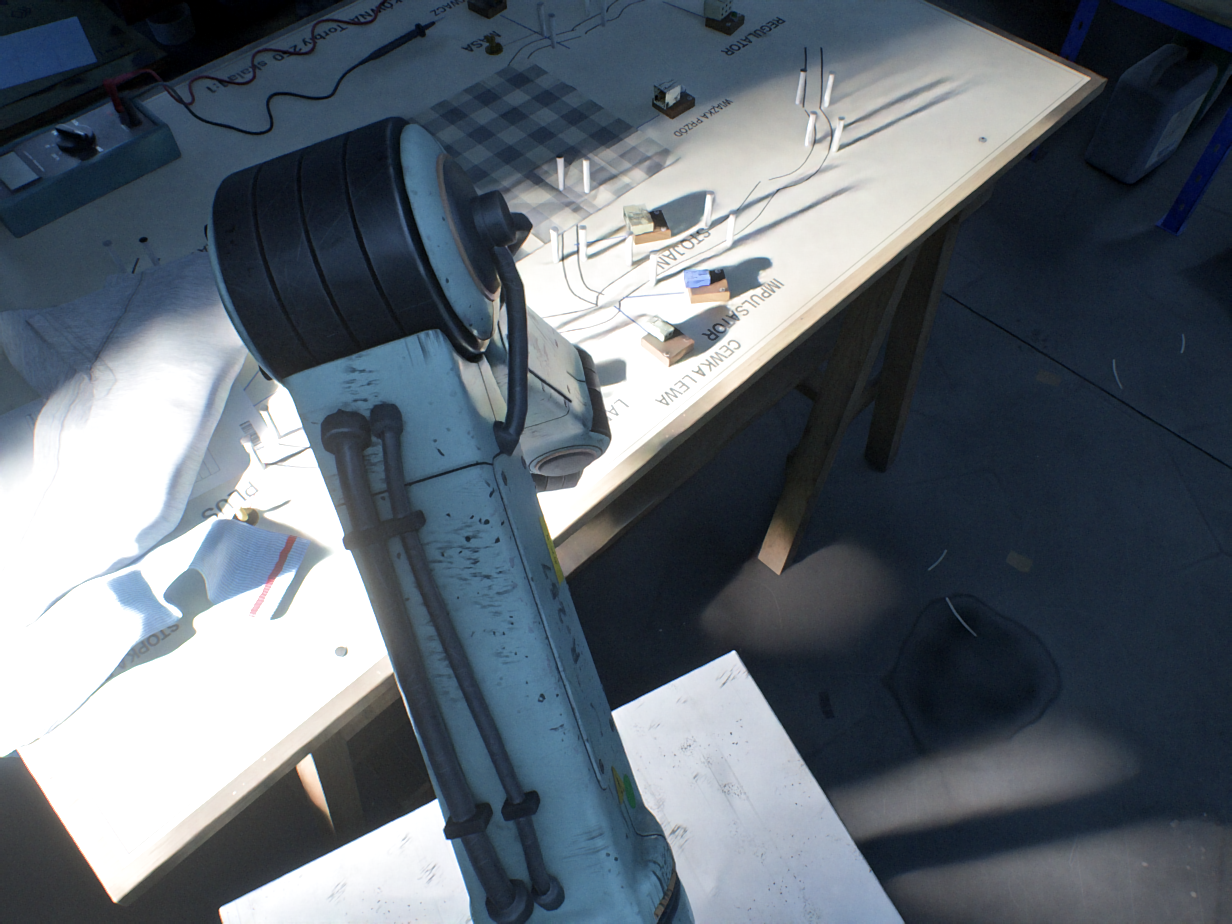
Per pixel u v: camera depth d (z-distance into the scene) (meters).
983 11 2.639
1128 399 1.863
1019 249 2.102
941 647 1.566
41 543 0.752
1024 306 2.004
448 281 0.246
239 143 1.044
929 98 1.092
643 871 0.279
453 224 0.249
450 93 1.096
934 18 1.185
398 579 0.259
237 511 0.756
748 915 0.621
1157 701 1.516
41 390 0.828
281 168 0.250
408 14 1.188
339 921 0.619
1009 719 1.499
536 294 0.915
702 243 0.955
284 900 0.626
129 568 0.737
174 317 0.848
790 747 0.684
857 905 0.625
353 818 0.946
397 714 1.189
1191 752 1.470
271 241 0.241
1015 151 1.039
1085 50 2.533
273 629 0.717
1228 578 1.641
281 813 1.416
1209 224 2.148
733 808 0.660
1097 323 1.977
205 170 1.018
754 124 1.064
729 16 1.166
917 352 1.436
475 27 1.172
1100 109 2.388
